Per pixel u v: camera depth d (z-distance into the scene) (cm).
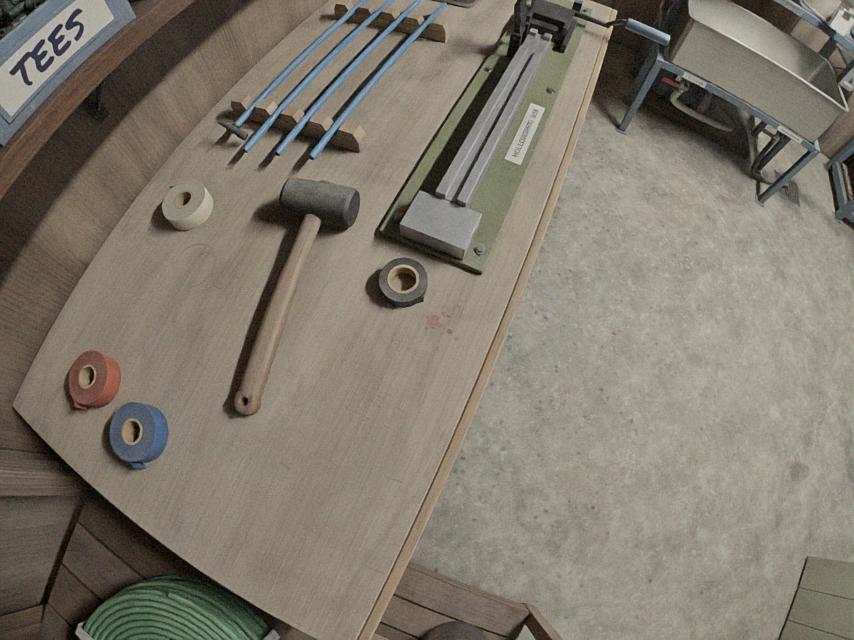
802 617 96.4
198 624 41.9
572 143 61.7
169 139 58.0
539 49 65.1
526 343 143.3
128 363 46.6
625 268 155.6
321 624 37.0
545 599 112.2
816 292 156.4
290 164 58.3
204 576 52.5
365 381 47.2
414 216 50.9
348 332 49.2
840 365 142.8
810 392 138.0
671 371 140.7
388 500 42.5
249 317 49.5
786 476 125.3
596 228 161.9
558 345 143.4
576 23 71.5
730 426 133.1
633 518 121.7
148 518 39.8
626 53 211.8
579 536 119.8
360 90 64.6
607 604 111.0
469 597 104.3
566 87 66.9
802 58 130.0
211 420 44.7
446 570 115.6
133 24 23.3
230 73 63.6
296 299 50.5
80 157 43.3
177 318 49.1
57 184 41.5
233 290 50.7
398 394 46.8
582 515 122.3
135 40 24.2
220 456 43.2
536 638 89.8
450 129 60.2
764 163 176.8
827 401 136.5
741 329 147.8
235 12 56.5
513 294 51.7
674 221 165.5
